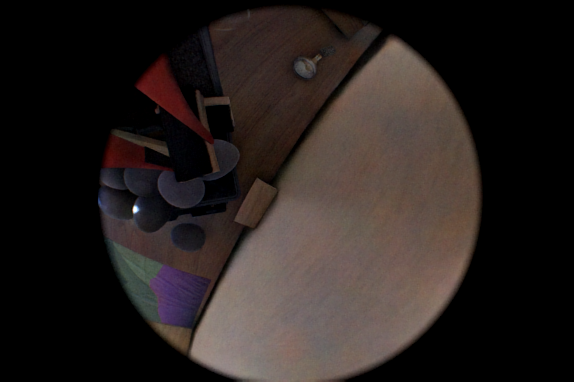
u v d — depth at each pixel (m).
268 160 0.207
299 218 0.112
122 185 0.078
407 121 0.053
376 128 0.077
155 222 0.106
